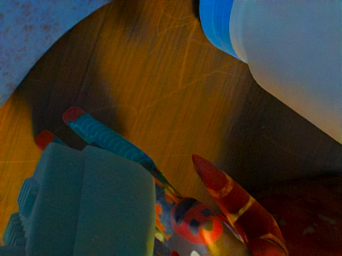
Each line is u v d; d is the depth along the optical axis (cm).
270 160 32.6
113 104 25.6
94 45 24.2
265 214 22.7
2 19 18.4
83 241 6.3
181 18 26.2
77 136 25.1
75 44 23.7
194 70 27.6
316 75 22.1
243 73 29.4
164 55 26.3
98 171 7.4
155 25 25.6
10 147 23.4
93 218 6.7
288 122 32.5
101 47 24.4
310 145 34.2
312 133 34.0
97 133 23.2
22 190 8.2
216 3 25.5
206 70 28.0
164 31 25.9
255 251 20.6
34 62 19.5
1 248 6.0
